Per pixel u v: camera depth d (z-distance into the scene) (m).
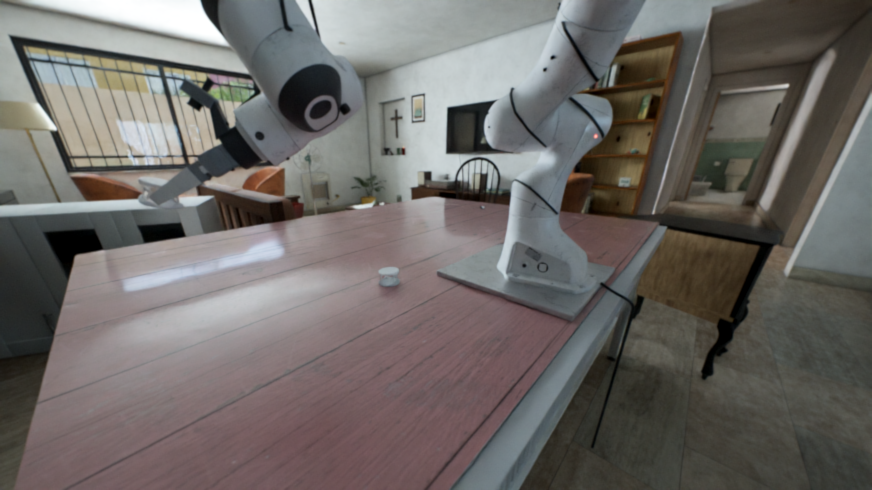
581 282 0.629
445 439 0.312
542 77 0.504
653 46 2.544
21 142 2.855
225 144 0.406
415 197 4.600
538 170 0.622
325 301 0.612
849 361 1.461
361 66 4.652
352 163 5.544
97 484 0.274
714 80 5.462
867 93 2.625
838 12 3.032
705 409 1.202
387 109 5.275
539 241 0.637
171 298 0.634
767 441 1.067
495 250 0.876
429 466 0.286
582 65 0.458
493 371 0.409
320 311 0.573
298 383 0.392
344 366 0.423
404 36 3.494
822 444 1.053
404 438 0.314
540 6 2.822
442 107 4.326
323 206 5.191
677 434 1.098
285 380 0.398
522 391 0.374
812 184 2.961
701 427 1.124
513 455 0.298
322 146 5.042
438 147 4.569
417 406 0.354
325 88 0.340
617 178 3.048
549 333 0.493
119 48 3.154
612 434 1.101
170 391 0.382
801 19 3.183
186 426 0.332
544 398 0.367
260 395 0.373
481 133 3.916
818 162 2.980
